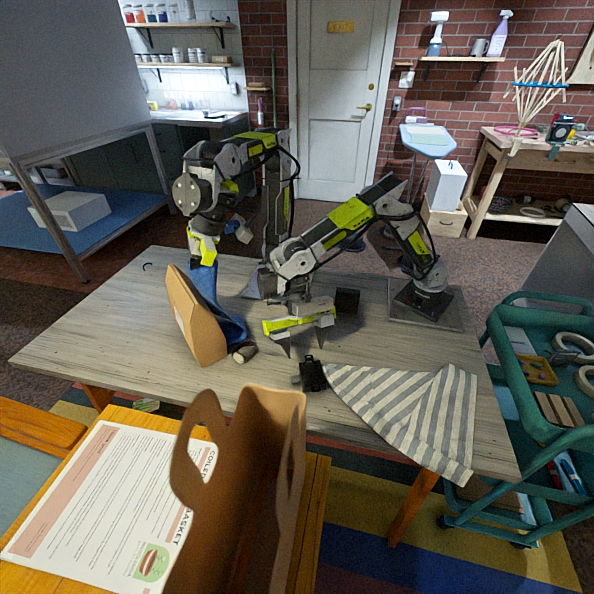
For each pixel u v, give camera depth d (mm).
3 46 1497
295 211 3226
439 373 701
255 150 603
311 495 504
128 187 3239
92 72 1980
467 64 2432
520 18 2206
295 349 780
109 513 481
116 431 585
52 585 417
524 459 879
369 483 1175
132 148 2883
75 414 1392
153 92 3114
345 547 1022
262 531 465
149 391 680
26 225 2414
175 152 2852
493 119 2622
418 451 572
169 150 2853
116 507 487
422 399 651
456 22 2293
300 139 3087
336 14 2426
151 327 840
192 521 272
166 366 735
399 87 2627
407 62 2507
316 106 2865
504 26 2165
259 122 3014
